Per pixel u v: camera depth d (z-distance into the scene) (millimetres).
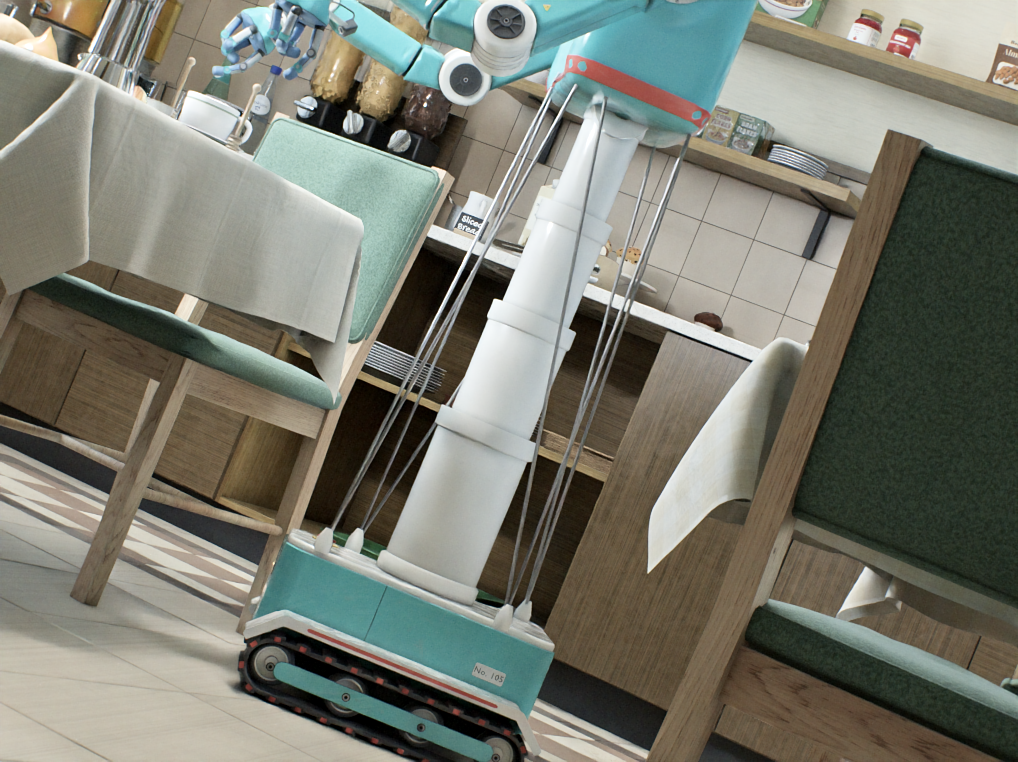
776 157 5726
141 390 5765
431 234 5511
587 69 3681
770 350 2688
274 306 3657
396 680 3754
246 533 5657
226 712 3411
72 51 6510
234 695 3589
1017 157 5698
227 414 5657
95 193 3187
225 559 5460
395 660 3653
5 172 3047
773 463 2155
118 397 5788
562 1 3512
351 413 6050
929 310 2097
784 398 2690
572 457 5495
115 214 3236
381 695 3760
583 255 3836
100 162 3168
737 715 5025
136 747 2893
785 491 2147
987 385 2069
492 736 3694
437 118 6105
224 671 3784
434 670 3750
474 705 3764
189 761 2942
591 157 3840
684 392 5203
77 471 5879
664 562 5151
